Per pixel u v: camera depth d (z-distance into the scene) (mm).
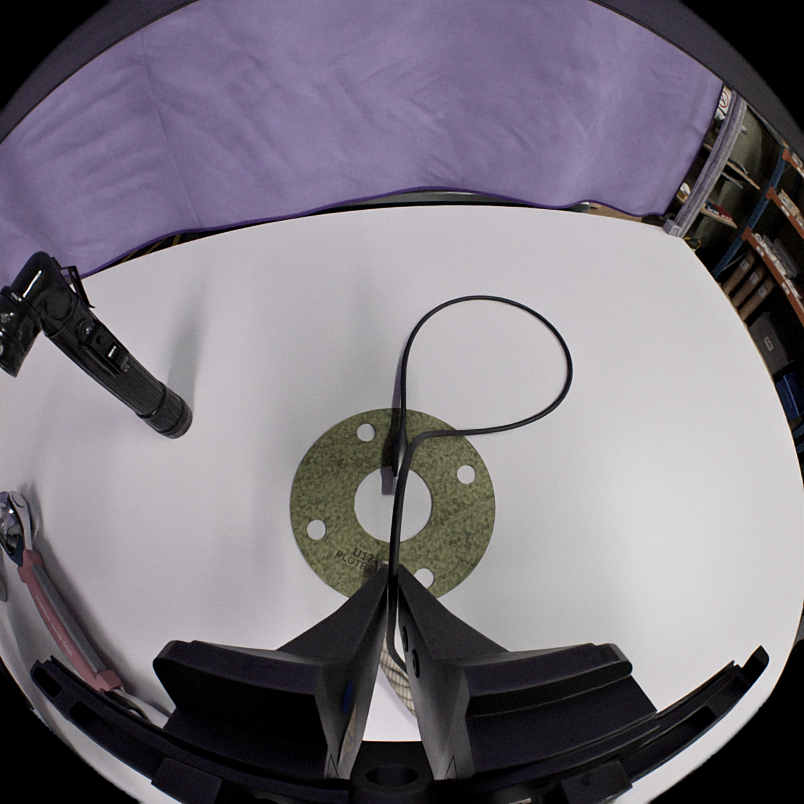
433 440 195
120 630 125
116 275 267
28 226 185
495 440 197
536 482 185
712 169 229
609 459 191
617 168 297
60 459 173
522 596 154
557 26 138
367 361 220
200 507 171
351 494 179
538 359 226
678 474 185
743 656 96
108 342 111
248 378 212
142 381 145
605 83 184
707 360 237
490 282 260
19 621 92
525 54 176
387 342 228
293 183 266
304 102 202
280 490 179
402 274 260
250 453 188
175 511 168
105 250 261
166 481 176
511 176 301
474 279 261
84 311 100
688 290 285
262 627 142
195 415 198
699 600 138
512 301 246
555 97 209
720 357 241
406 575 98
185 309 241
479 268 268
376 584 91
